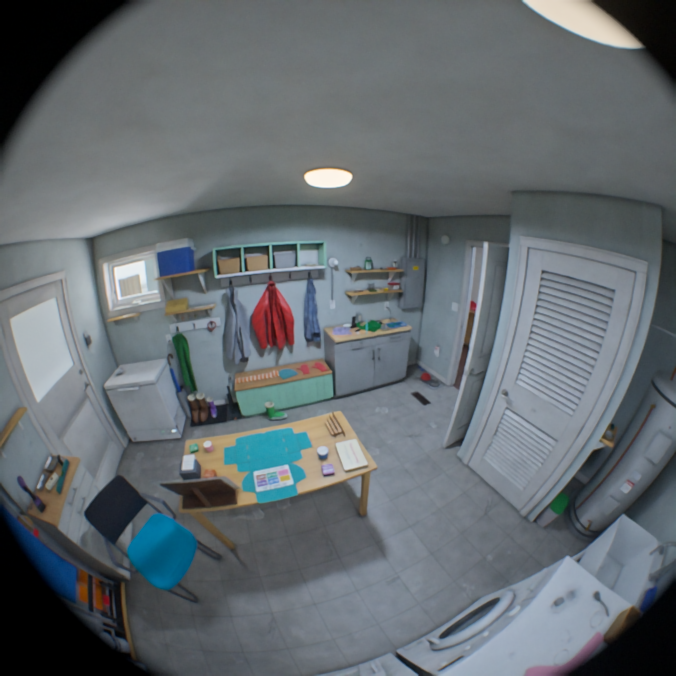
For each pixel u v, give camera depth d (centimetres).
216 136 58.2
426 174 121.8
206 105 36.7
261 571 93.3
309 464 121.8
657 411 53.2
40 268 53.2
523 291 131.6
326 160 104.8
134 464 144.3
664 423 44.5
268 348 277.9
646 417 61.2
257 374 268.7
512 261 135.1
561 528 96.5
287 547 117.1
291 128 65.2
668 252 54.4
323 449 128.5
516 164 76.4
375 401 300.4
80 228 84.7
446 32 16.2
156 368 188.3
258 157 89.6
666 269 60.0
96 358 143.2
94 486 61.5
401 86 39.8
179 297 209.5
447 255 297.9
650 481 42.4
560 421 109.1
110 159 36.7
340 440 142.1
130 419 163.3
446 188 147.7
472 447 185.4
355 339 278.8
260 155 87.5
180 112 34.6
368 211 274.7
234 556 99.2
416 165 107.8
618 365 72.3
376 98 47.3
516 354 142.8
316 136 74.7
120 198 78.1
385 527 139.0
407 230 307.8
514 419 145.5
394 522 143.1
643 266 52.0
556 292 109.9
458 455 204.5
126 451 154.5
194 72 20.8
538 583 32.5
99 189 52.5
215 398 264.1
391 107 52.1
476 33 13.9
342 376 288.4
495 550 102.6
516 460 142.6
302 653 35.6
